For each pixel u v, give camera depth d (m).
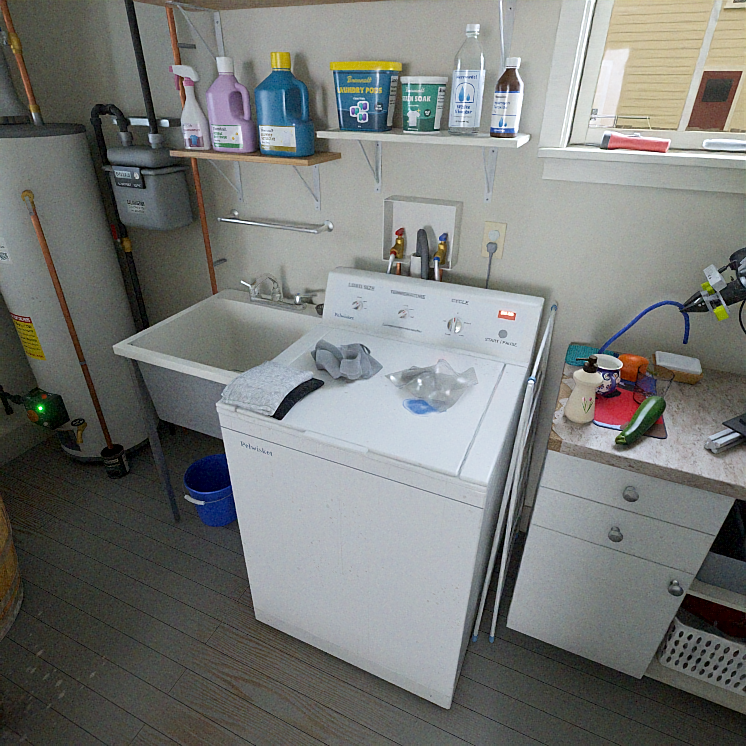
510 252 1.548
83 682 1.509
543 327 1.615
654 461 1.094
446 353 1.453
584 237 1.440
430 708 1.454
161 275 2.241
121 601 1.747
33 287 1.884
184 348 1.866
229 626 1.670
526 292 1.585
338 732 1.398
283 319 1.893
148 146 1.827
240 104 1.569
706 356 1.451
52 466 2.361
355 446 1.075
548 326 1.394
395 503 1.120
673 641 1.396
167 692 1.486
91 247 1.946
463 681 1.521
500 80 1.198
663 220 1.339
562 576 1.384
